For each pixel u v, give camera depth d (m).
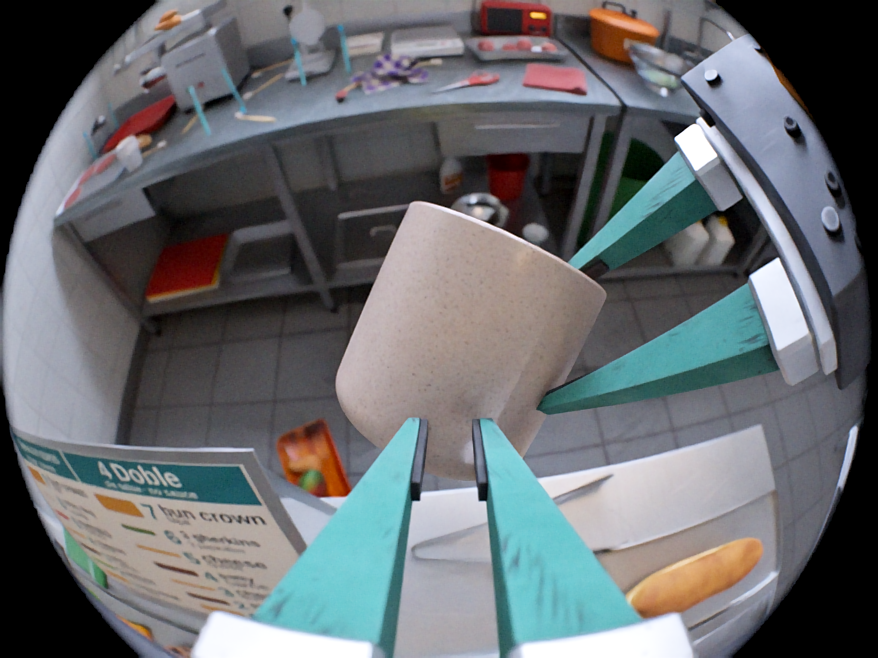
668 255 1.765
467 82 0.972
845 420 1.193
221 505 0.238
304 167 1.802
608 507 0.435
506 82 0.984
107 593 0.344
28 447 0.224
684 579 0.329
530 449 1.368
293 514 0.453
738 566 0.320
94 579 0.347
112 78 1.036
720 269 1.633
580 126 1.030
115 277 1.360
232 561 0.281
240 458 0.215
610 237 0.129
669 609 0.313
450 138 1.059
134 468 0.221
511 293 0.114
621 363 0.106
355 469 1.367
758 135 0.063
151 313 1.556
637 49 0.982
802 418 1.278
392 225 1.640
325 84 1.055
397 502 0.072
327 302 1.634
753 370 0.077
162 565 0.303
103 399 1.299
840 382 0.058
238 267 1.587
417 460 0.092
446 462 0.125
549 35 1.184
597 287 0.124
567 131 1.047
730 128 0.072
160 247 1.830
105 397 1.316
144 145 0.999
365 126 0.998
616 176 1.175
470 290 0.116
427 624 0.380
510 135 1.058
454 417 0.121
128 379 1.502
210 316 1.753
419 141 1.755
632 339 1.563
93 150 1.063
